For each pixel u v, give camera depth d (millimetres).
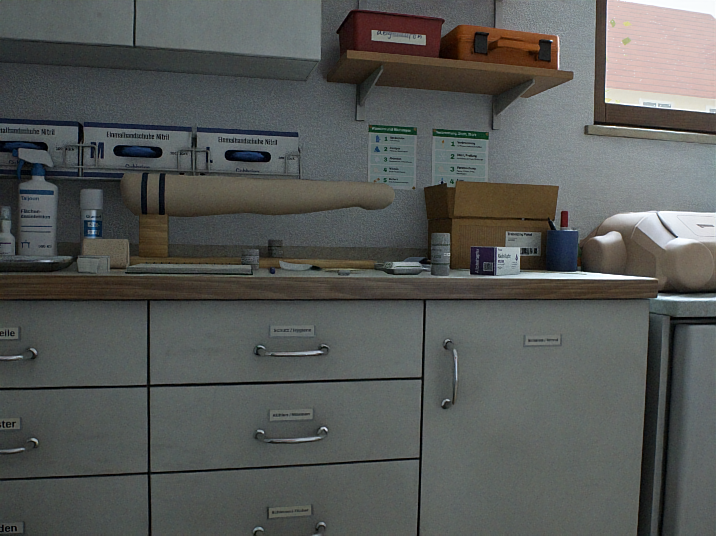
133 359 1077
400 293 1156
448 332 1203
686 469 1281
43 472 1052
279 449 1141
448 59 1480
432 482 1211
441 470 1214
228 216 1620
